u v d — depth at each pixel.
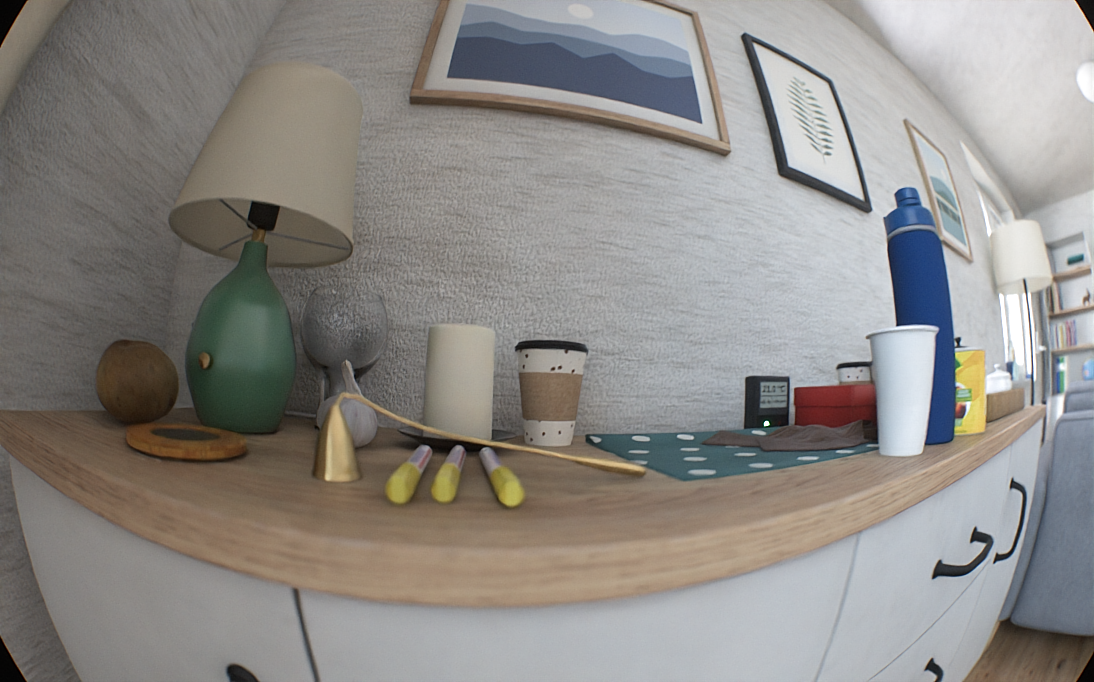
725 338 0.655
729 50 0.762
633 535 0.156
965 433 0.292
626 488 0.245
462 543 0.140
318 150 0.309
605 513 0.190
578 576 0.141
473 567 0.134
